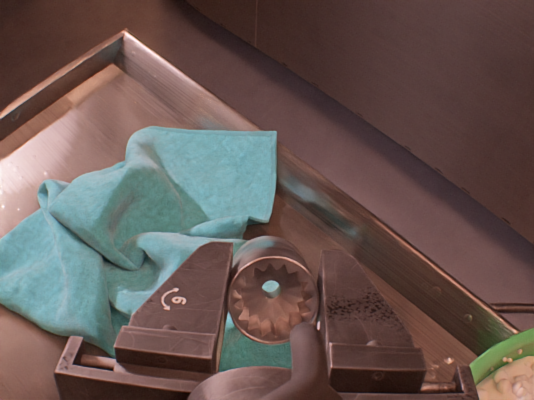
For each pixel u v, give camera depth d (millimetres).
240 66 1814
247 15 1588
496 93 1137
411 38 1220
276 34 1552
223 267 249
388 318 225
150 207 473
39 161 524
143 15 1957
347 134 1668
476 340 436
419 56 1236
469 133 1265
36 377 408
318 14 1385
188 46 1863
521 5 959
